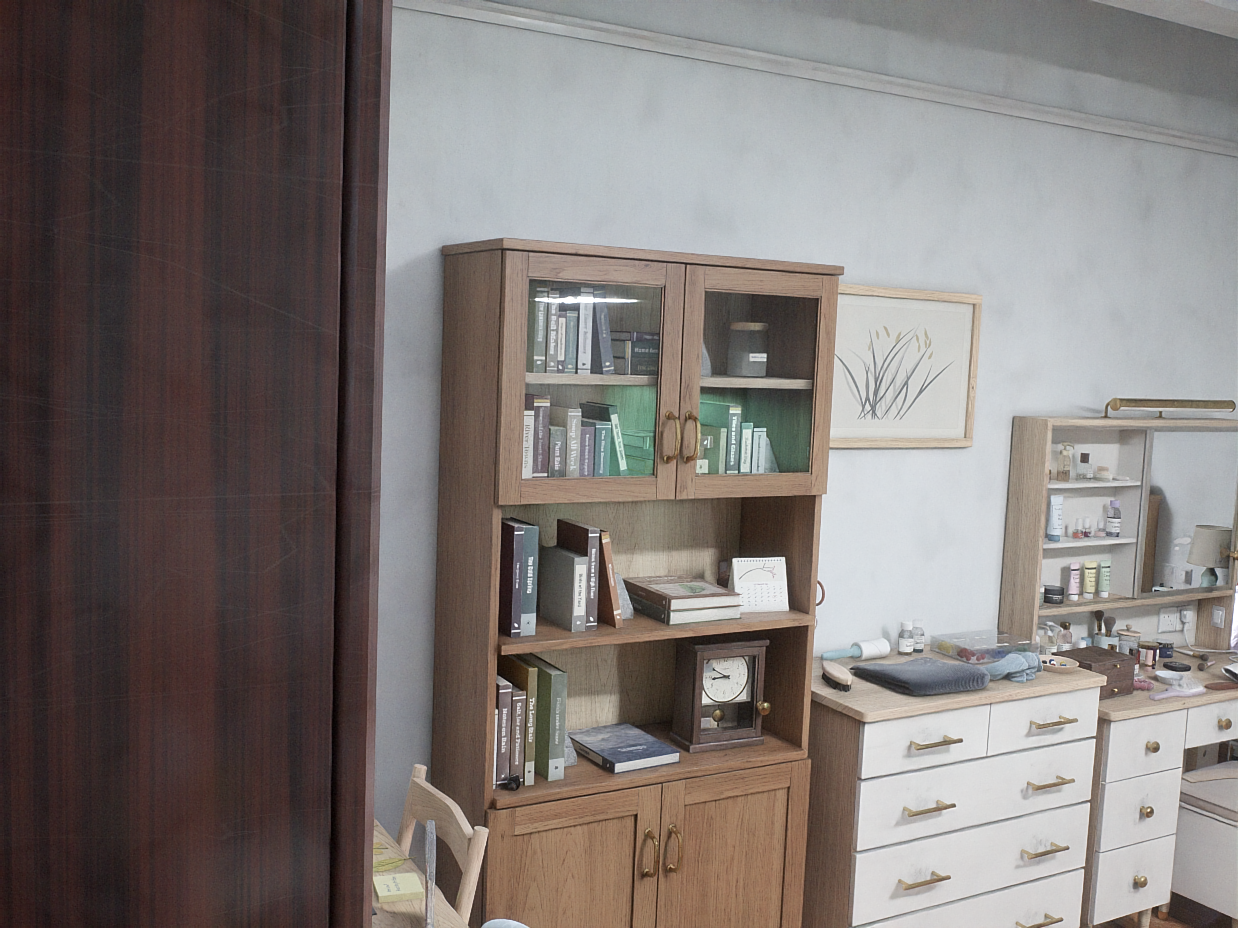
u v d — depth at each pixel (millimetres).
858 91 3241
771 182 3135
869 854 2931
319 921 350
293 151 325
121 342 309
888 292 3333
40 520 304
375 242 338
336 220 332
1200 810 3579
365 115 333
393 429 2710
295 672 340
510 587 2582
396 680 2774
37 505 303
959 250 3473
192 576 323
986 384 3578
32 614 305
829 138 3210
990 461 3618
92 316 305
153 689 321
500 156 2767
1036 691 3140
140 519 315
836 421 3304
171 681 323
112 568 313
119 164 304
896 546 3471
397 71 2631
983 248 3518
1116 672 3458
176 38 308
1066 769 3250
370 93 333
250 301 323
